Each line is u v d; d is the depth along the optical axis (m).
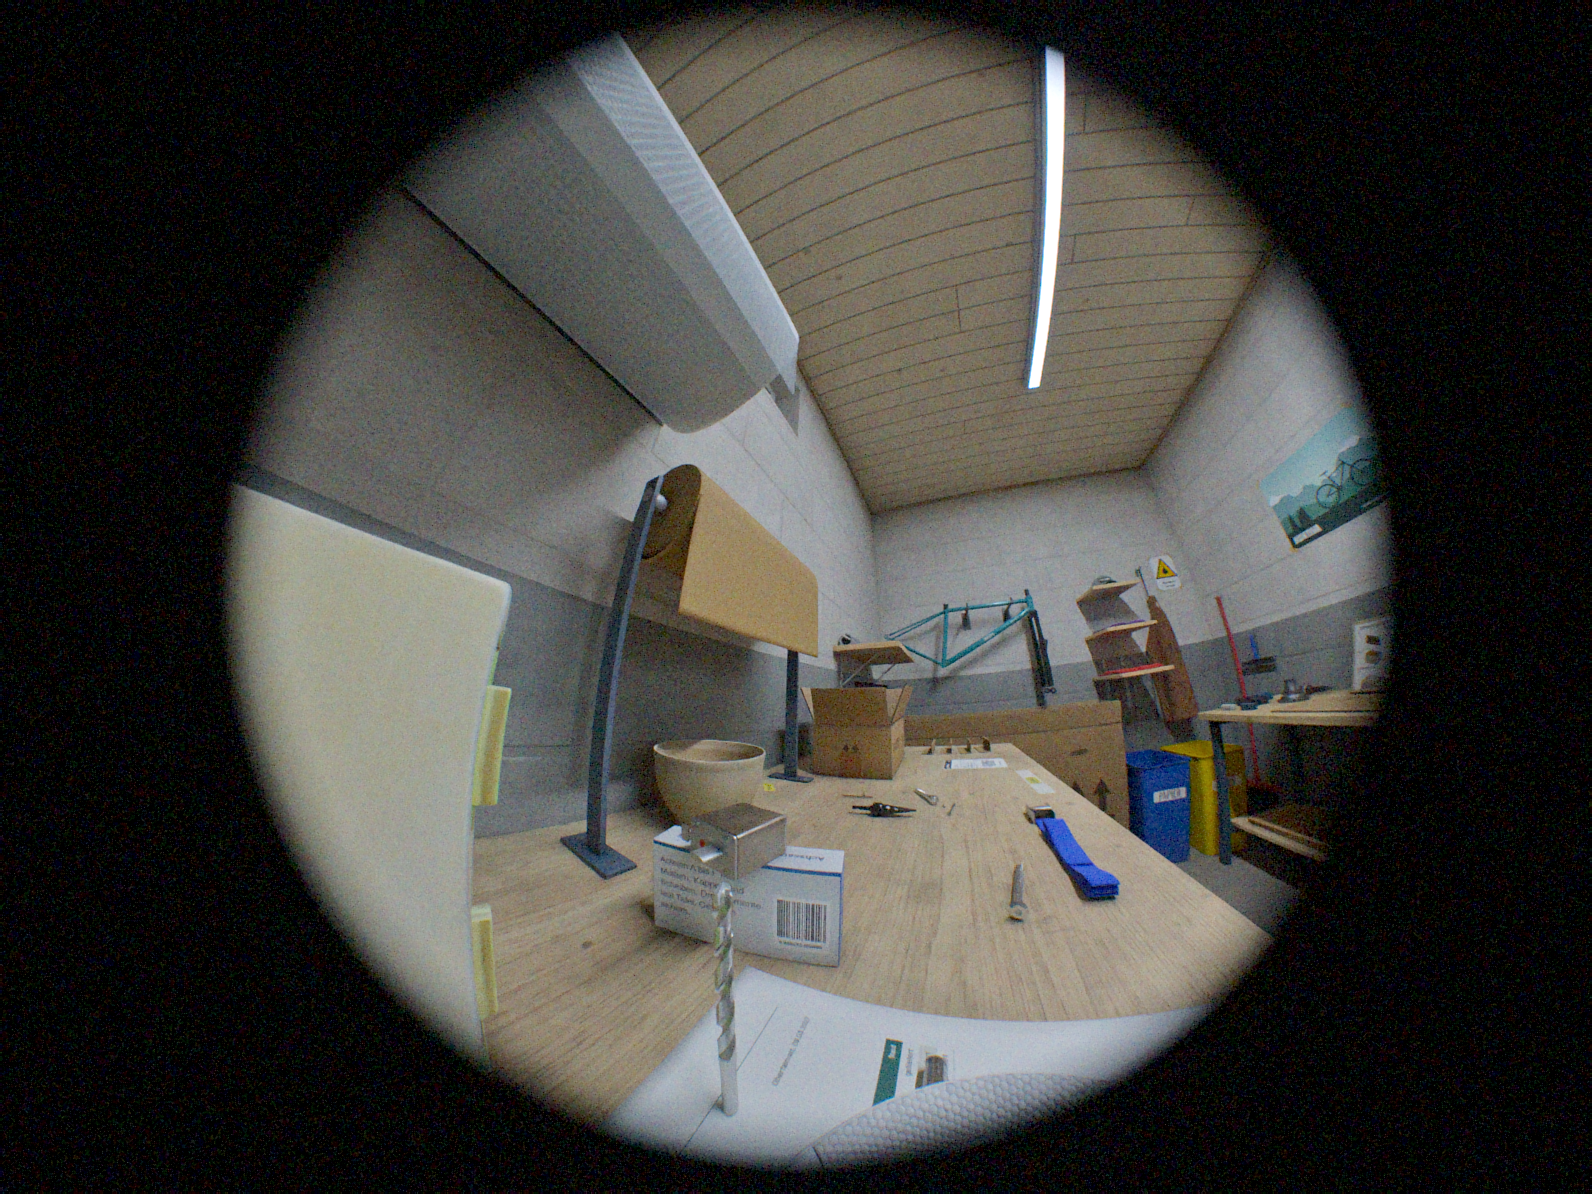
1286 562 0.662
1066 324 0.977
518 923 0.104
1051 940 0.109
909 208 0.689
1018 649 1.818
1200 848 0.701
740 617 0.411
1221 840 0.605
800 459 1.206
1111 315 0.862
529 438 0.292
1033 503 2.076
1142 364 1.021
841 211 0.721
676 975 0.104
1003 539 2.102
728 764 0.325
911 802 0.430
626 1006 0.076
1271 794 0.593
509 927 0.098
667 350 0.289
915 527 2.459
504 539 0.265
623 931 0.130
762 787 0.526
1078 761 1.204
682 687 0.498
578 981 0.081
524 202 0.114
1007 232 0.696
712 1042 0.066
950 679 1.957
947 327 1.132
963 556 2.202
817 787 0.537
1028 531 2.033
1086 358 1.104
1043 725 1.353
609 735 0.260
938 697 1.948
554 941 0.102
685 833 0.162
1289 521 0.622
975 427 1.697
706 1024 0.075
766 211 0.721
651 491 0.367
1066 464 1.873
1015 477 2.095
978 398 1.491
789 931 0.135
